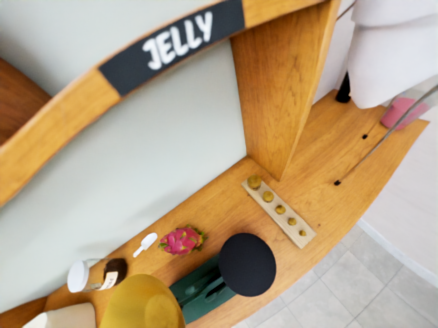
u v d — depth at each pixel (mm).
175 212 438
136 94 178
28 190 162
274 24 123
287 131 221
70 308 274
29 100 91
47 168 165
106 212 293
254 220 346
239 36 173
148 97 190
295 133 208
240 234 242
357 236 804
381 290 589
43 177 168
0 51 85
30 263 247
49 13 86
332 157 365
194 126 273
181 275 323
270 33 134
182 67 187
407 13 100
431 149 330
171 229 407
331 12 80
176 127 251
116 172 242
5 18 79
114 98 55
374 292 596
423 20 101
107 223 319
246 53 185
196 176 396
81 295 357
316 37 101
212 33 58
